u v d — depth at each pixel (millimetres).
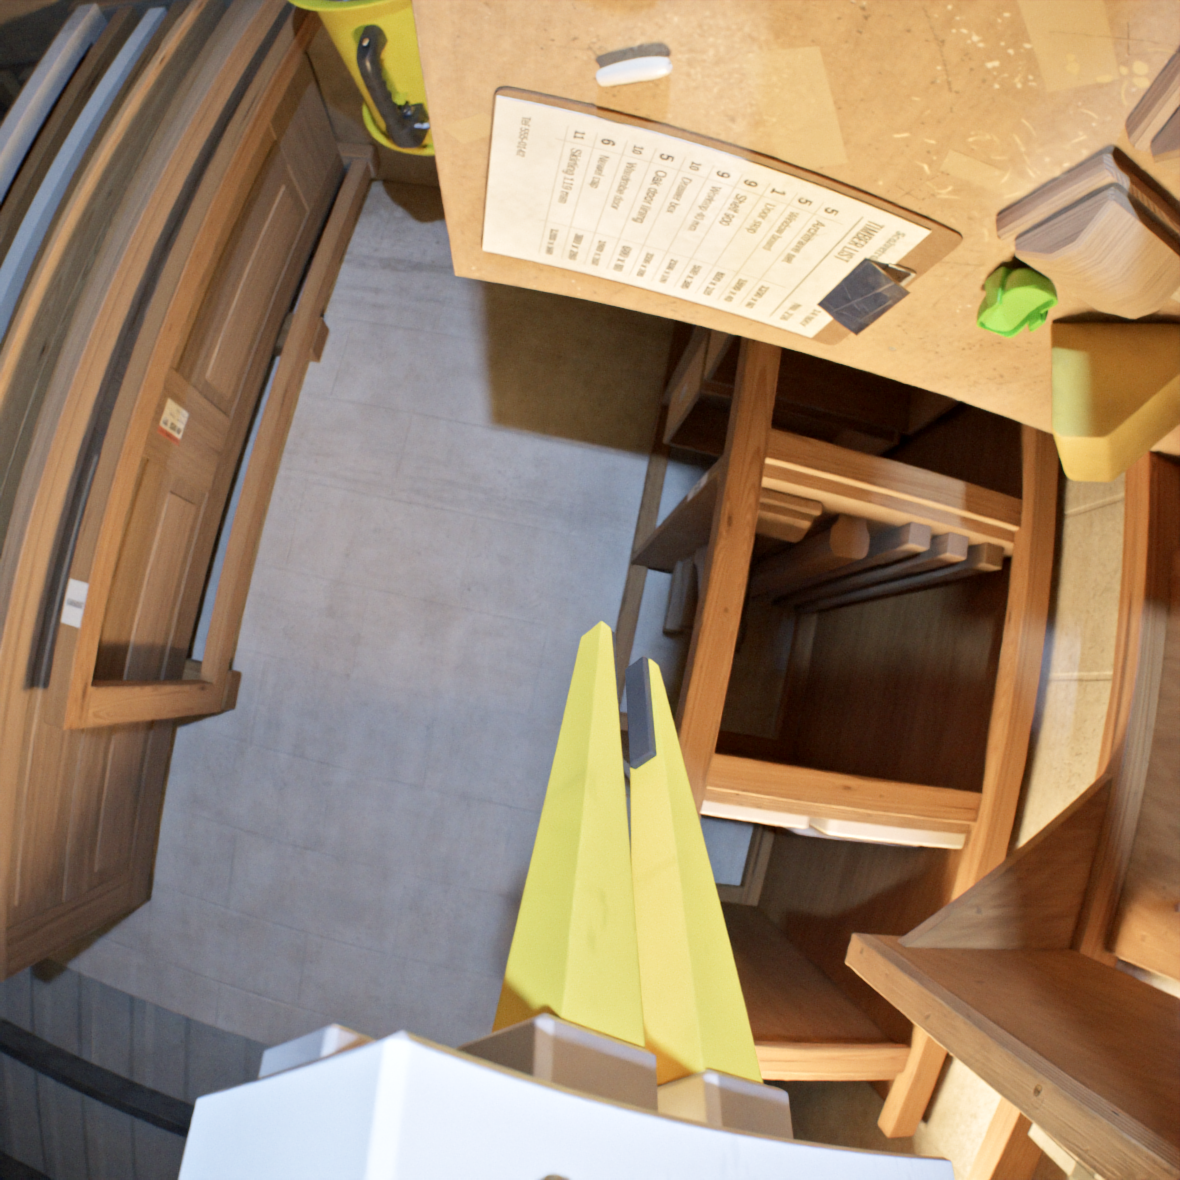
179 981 1757
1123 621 683
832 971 1293
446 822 1855
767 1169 74
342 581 1906
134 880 1599
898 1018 1012
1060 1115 304
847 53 332
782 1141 80
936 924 621
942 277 520
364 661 1887
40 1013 1867
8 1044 1723
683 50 363
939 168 402
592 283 672
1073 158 344
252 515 1746
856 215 472
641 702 180
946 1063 873
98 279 1071
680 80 389
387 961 1804
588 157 479
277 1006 1769
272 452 1786
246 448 1928
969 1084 801
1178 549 649
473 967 1816
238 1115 68
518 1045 89
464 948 1820
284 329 1866
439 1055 59
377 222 2018
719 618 903
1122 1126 258
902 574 1193
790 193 469
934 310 570
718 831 1887
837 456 961
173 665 1686
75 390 1063
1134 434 495
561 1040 88
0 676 1004
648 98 412
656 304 687
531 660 1910
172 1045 1906
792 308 626
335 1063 61
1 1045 1717
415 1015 1791
